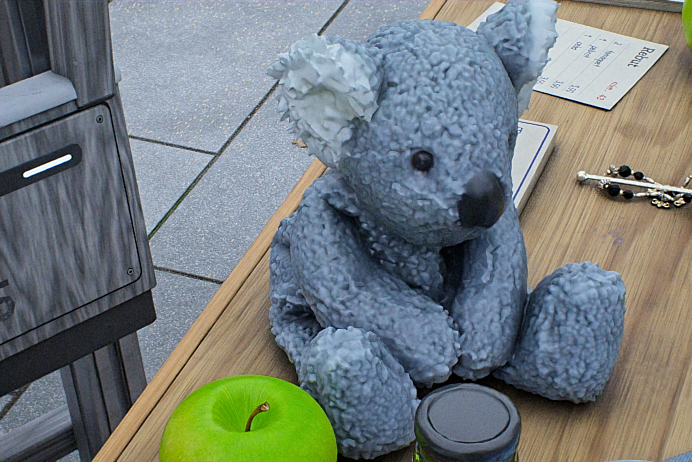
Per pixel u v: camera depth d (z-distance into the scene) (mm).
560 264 897
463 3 1171
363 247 782
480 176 719
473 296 788
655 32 1133
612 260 900
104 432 1193
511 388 807
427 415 644
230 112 2502
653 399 800
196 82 2583
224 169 2362
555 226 928
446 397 654
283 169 2363
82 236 1074
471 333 782
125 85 2575
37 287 1061
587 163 986
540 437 776
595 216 937
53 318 1077
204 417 684
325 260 774
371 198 747
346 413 733
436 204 725
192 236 2216
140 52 2669
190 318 2061
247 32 2731
